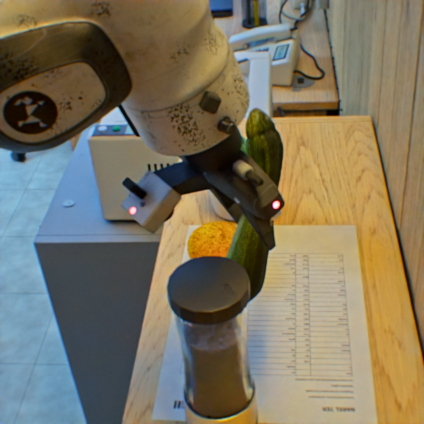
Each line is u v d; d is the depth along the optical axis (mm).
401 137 814
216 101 455
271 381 674
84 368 1571
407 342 701
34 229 2590
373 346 701
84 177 1532
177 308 517
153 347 721
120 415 1665
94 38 405
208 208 911
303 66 1862
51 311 2228
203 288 525
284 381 673
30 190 2805
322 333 720
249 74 1504
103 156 1291
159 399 666
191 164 533
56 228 1388
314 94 1728
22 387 1982
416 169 729
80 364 1564
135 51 424
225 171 528
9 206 2724
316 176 953
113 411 1658
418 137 715
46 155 3018
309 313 744
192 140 482
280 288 779
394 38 851
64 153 3020
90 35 403
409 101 758
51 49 399
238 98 486
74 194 1481
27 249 2496
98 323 1479
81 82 413
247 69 1505
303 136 1041
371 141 1016
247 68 1504
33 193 2785
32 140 433
